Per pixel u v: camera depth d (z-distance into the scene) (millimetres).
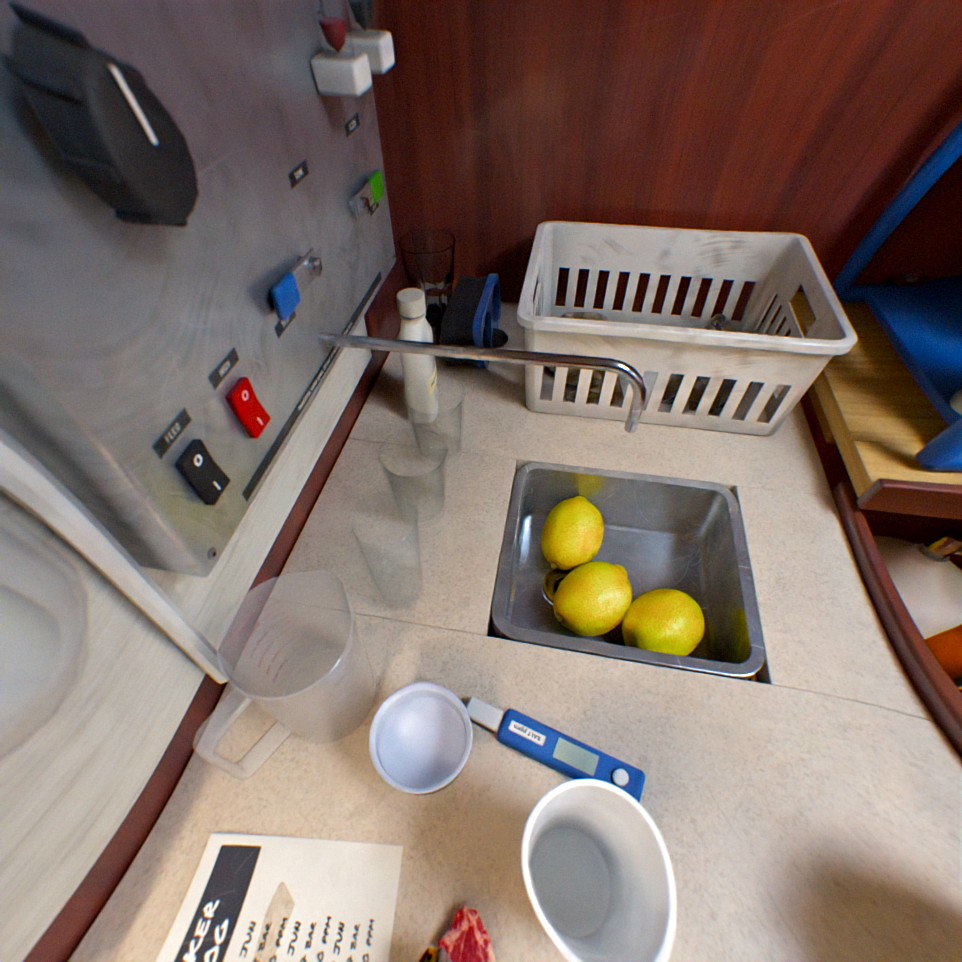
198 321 269
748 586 516
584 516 604
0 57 191
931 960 365
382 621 505
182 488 274
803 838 386
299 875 376
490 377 750
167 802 414
